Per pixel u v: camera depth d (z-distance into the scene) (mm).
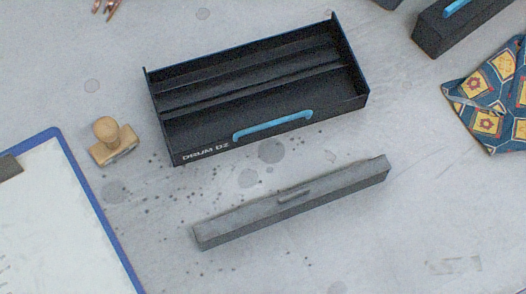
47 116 887
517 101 885
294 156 866
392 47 931
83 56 924
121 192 845
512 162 863
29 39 934
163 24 945
